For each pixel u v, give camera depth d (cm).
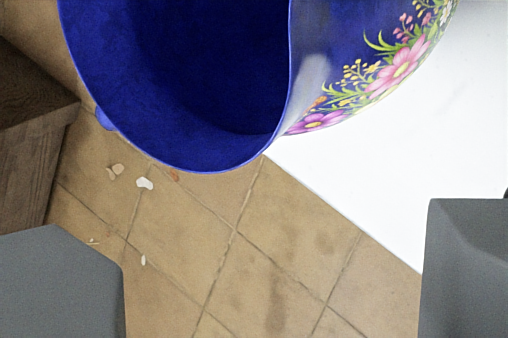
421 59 34.3
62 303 10.8
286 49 40.1
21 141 183.8
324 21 29.4
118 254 199.3
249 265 177.9
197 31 38.5
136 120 34.3
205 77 37.7
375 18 30.6
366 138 43.2
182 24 38.1
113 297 10.8
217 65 38.4
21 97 186.0
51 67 192.6
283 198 167.6
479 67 38.9
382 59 31.7
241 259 178.6
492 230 12.9
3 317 10.5
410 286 157.6
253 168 169.5
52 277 11.6
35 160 191.9
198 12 38.7
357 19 30.2
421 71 40.5
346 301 166.7
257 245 175.0
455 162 40.9
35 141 188.1
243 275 179.6
